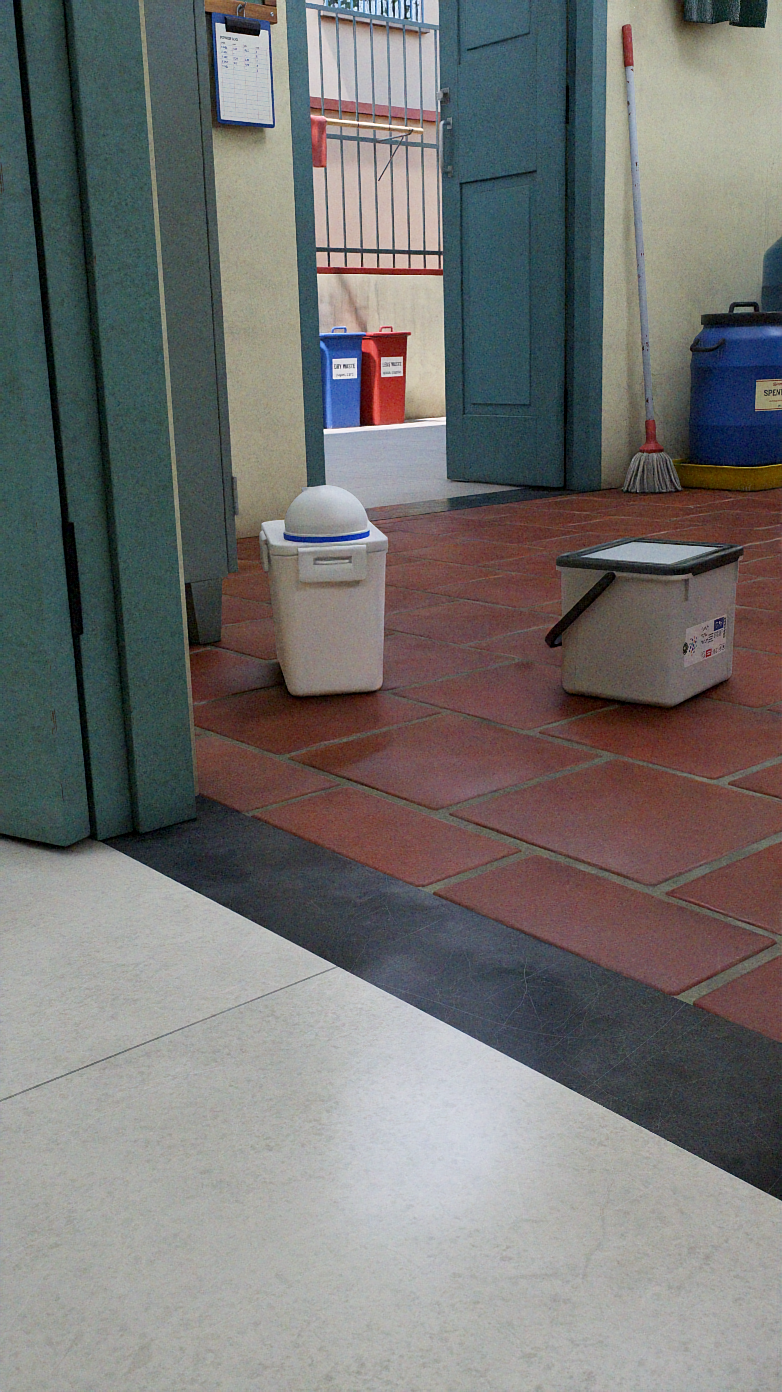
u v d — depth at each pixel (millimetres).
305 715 1664
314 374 3314
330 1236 687
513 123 3972
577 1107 795
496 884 1127
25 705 1198
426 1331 619
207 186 1953
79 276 1142
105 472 1189
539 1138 765
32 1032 902
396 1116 791
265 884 1140
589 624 1676
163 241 1920
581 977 957
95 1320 632
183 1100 815
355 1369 597
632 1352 603
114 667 1231
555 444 4075
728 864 1157
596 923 1046
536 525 3336
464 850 1205
